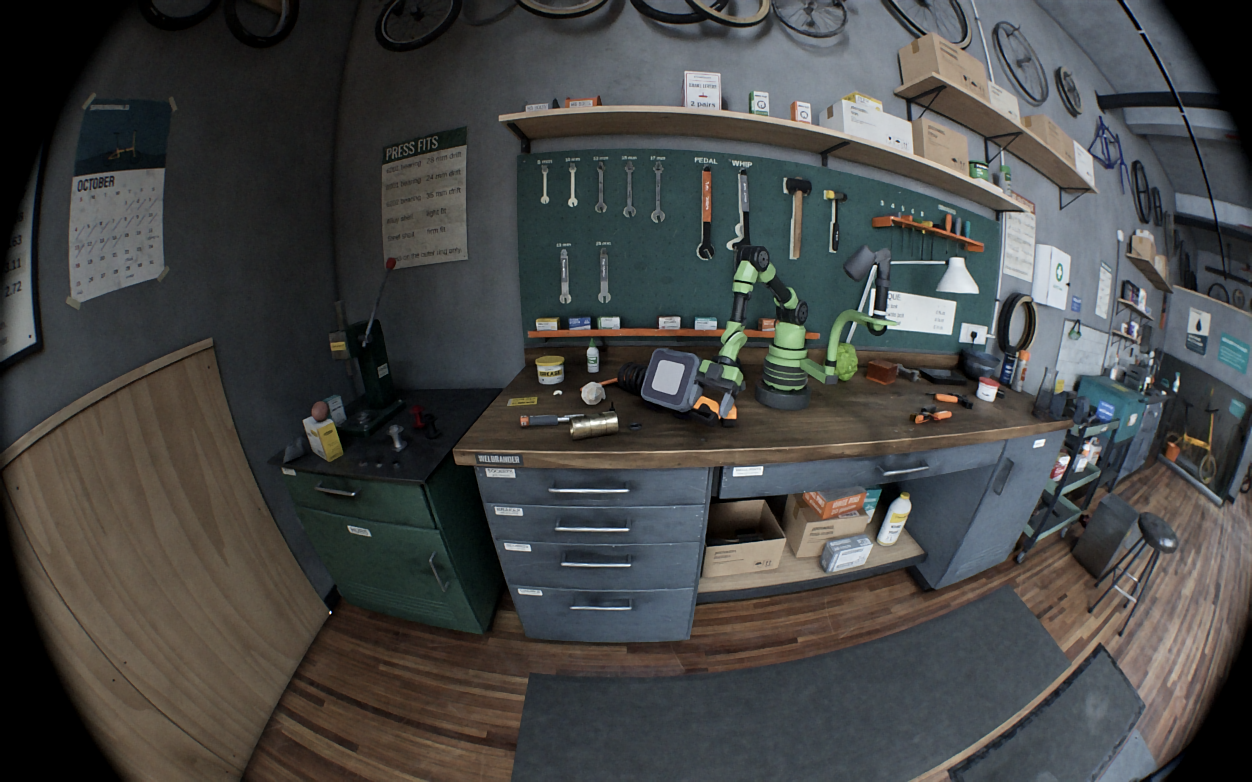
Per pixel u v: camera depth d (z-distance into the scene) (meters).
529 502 0.882
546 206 1.238
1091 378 1.416
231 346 0.730
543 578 0.985
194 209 0.458
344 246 1.242
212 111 0.368
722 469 0.874
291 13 0.411
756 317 1.412
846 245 1.308
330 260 1.225
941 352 1.508
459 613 1.059
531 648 1.146
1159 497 0.972
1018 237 1.264
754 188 1.232
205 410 0.613
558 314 1.386
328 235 1.180
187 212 0.433
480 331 1.420
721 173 1.211
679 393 0.942
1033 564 1.149
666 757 0.763
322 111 0.900
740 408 1.045
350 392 1.444
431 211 1.227
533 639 1.187
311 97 0.801
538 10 0.799
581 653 1.146
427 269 1.316
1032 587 1.022
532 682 1.006
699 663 1.107
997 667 0.745
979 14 0.740
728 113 0.951
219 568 0.567
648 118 1.008
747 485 0.883
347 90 0.961
